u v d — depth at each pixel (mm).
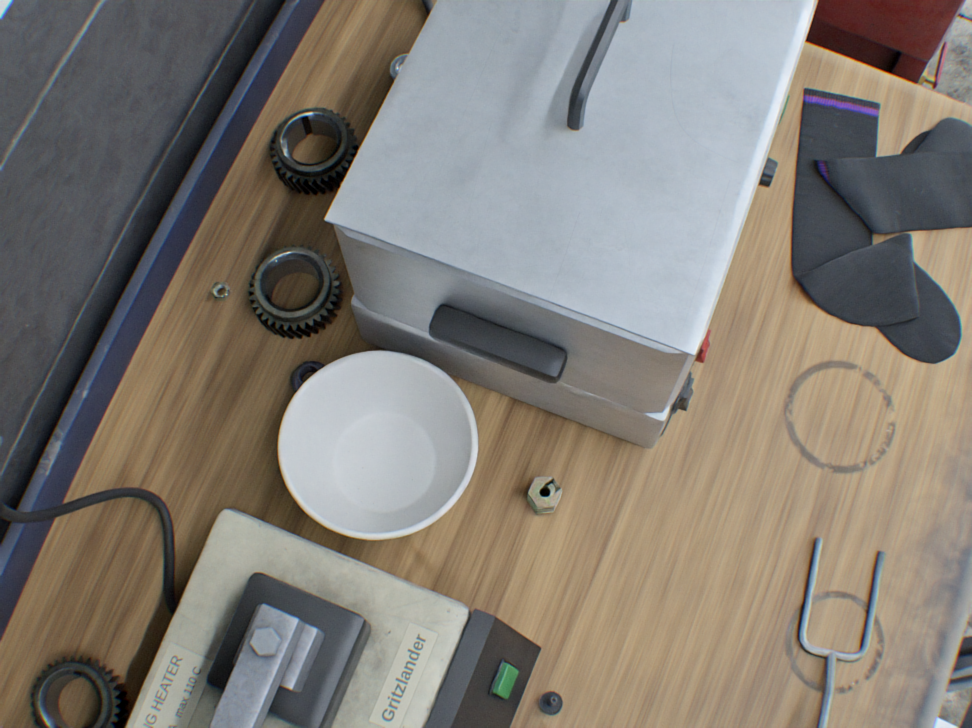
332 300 914
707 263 701
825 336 929
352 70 1009
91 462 894
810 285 928
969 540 874
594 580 866
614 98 738
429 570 869
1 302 738
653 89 741
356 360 853
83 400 860
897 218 959
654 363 714
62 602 858
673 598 861
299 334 923
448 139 728
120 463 894
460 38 753
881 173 962
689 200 715
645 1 764
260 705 644
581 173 721
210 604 761
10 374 782
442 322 753
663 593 863
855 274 930
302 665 677
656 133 730
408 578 867
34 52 667
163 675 744
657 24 757
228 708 643
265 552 772
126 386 915
